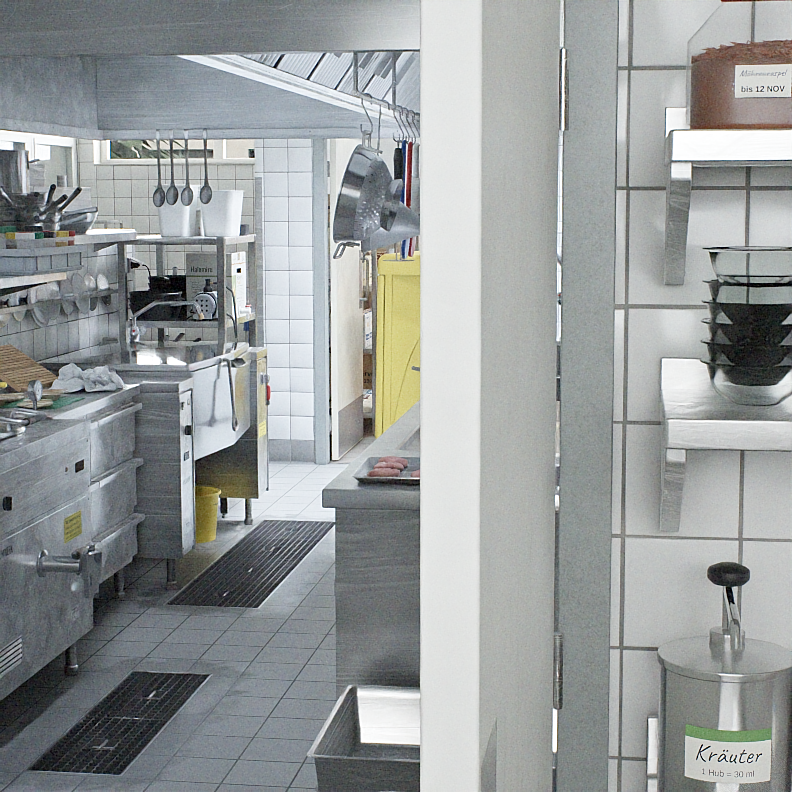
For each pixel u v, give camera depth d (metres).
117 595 6.717
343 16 3.312
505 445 1.255
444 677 1.071
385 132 8.107
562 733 2.160
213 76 8.243
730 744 1.911
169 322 8.332
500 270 1.184
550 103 1.815
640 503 2.116
